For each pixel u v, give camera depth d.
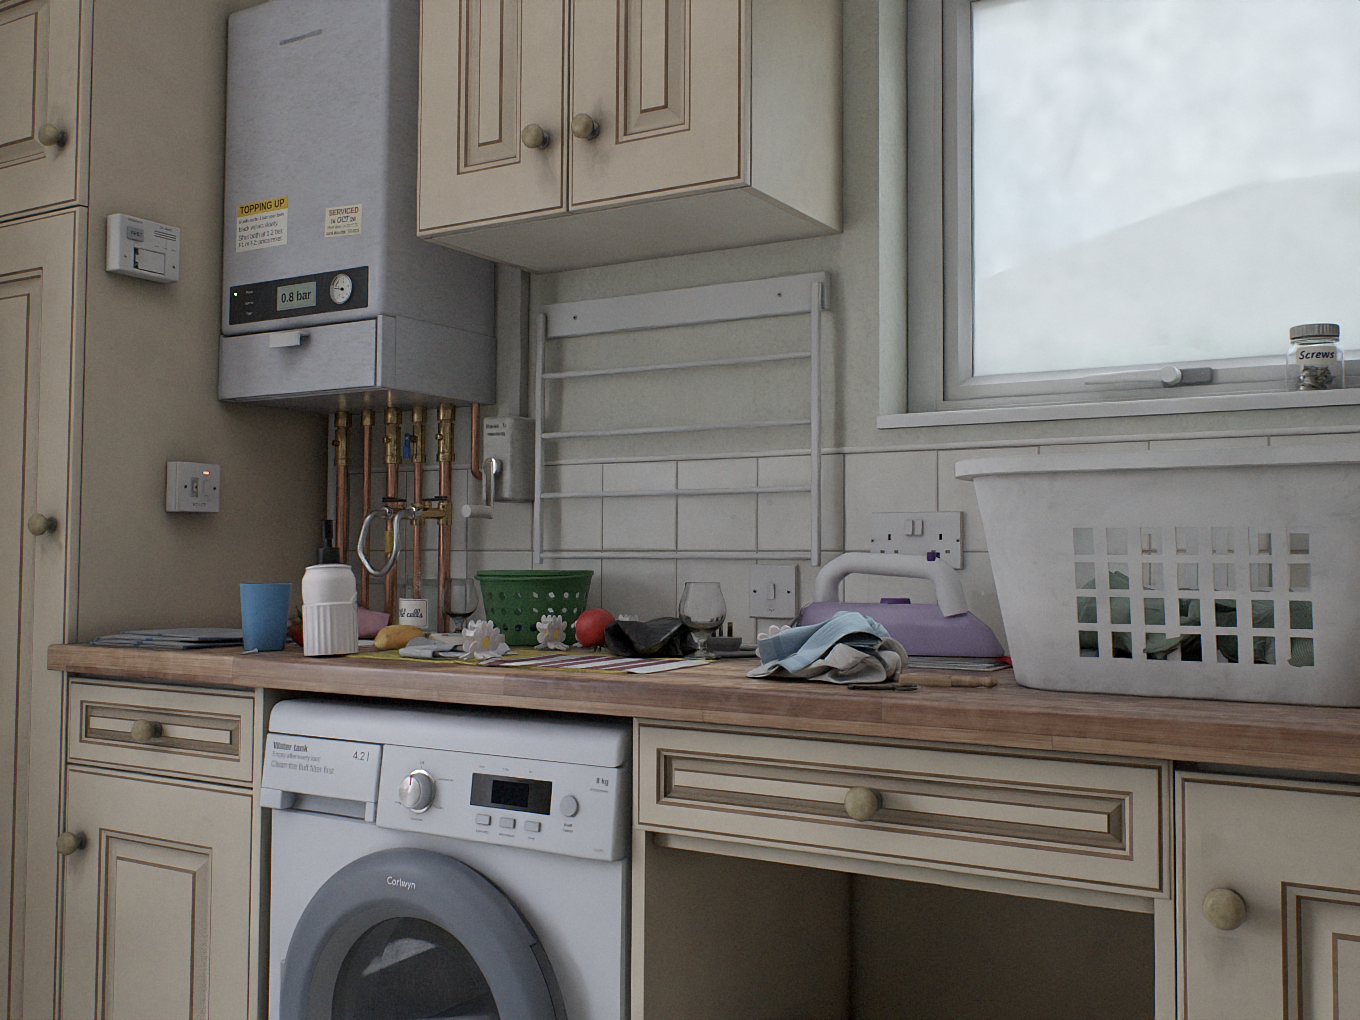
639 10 1.907
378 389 2.216
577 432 2.281
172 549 2.291
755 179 1.824
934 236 2.109
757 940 1.751
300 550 2.537
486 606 2.145
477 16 2.070
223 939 1.899
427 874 1.633
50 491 2.158
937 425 1.967
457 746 1.666
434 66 2.103
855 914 2.000
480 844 1.653
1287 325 1.859
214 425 2.372
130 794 2.020
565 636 2.045
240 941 1.880
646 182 1.882
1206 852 1.204
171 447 2.293
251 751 1.884
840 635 1.525
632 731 1.565
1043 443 1.890
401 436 2.542
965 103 2.111
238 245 2.360
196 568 2.333
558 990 1.593
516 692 1.591
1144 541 1.814
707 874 1.644
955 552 1.945
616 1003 1.538
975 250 2.102
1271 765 1.154
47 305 2.183
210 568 2.359
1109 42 2.005
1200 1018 1.201
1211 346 1.911
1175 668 1.346
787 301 2.092
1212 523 1.311
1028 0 2.073
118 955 2.021
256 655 1.879
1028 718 1.266
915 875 1.371
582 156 1.943
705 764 1.493
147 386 2.255
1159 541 1.634
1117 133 1.993
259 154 2.342
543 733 1.603
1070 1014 1.828
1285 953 1.168
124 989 2.011
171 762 1.974
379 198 2.186
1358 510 1.243
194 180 2.345
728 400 2.167
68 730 2.110
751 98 1.820
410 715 1.725
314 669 1.770
